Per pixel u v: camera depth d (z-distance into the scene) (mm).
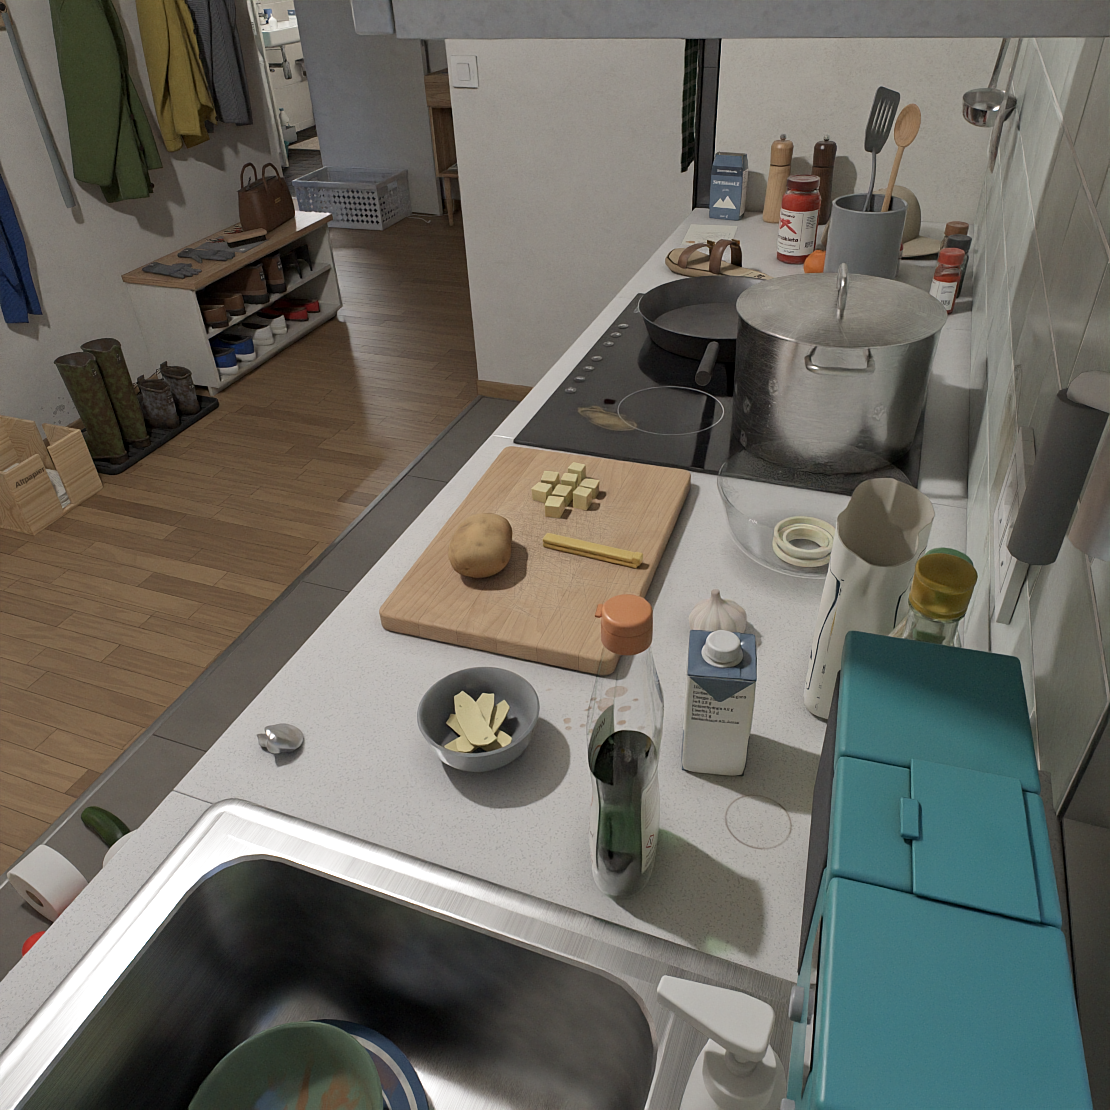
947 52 1767
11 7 2725
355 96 5241
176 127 3256
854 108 1881
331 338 3903
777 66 1889
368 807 725
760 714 789
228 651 2242
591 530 996
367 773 754
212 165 3608
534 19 336
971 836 296
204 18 3251
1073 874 406
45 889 1576
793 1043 337
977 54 1752
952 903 297
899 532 773
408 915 660
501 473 1105
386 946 697
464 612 888
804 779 729
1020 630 597
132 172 3044
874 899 281
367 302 4252
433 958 679
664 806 713
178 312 3292
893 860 292
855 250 1507
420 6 348
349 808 725
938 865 288
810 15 303
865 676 362
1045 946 266
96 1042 602
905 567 662
